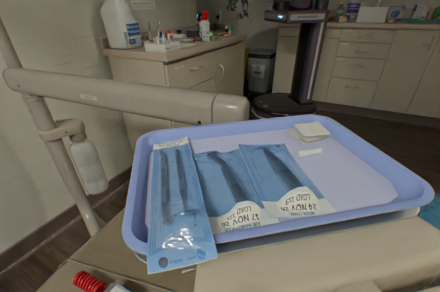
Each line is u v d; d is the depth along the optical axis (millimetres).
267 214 260
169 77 1191
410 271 244
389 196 285
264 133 429
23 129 1072
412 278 257
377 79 2340
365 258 245
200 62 1389
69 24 1127
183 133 411
